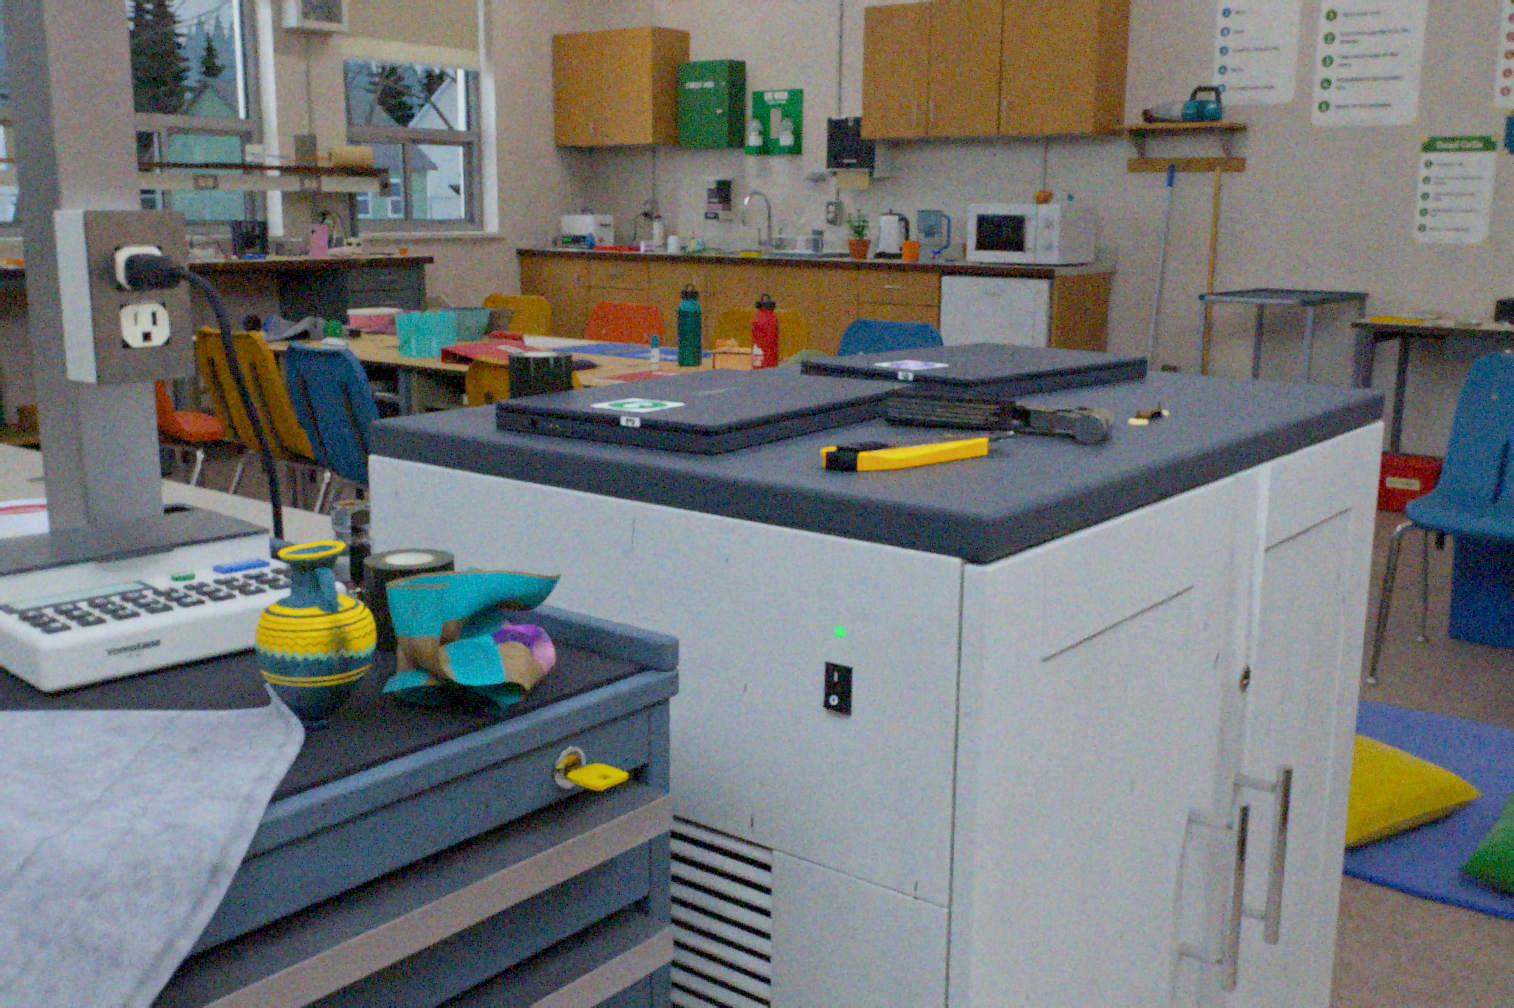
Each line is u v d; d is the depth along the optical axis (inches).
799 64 306.84
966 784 33.42
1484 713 137.35
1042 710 35.51
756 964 38.51
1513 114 226.66
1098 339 268.33
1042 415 42.83
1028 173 278.47
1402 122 236.61
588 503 39.55
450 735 27.54
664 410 41.56
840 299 281.24
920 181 293.20
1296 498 48.06
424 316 174.38
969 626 32.73
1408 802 107.82
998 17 263.98
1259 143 251.12
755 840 37.64
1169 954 44.26
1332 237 246.05
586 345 191.49
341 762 26.03
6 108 247.09
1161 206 263.43
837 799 35.76
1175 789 43.19
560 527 40.37
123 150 40.87
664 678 31.61
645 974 30.77
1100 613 37.15
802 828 36.60
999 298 259.58
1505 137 227.82
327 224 291.07
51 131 39.39
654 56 315.73
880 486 35.06
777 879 37.37
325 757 26.26
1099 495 36.18
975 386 50.25
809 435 42.67
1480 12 227.41
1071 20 255.57
